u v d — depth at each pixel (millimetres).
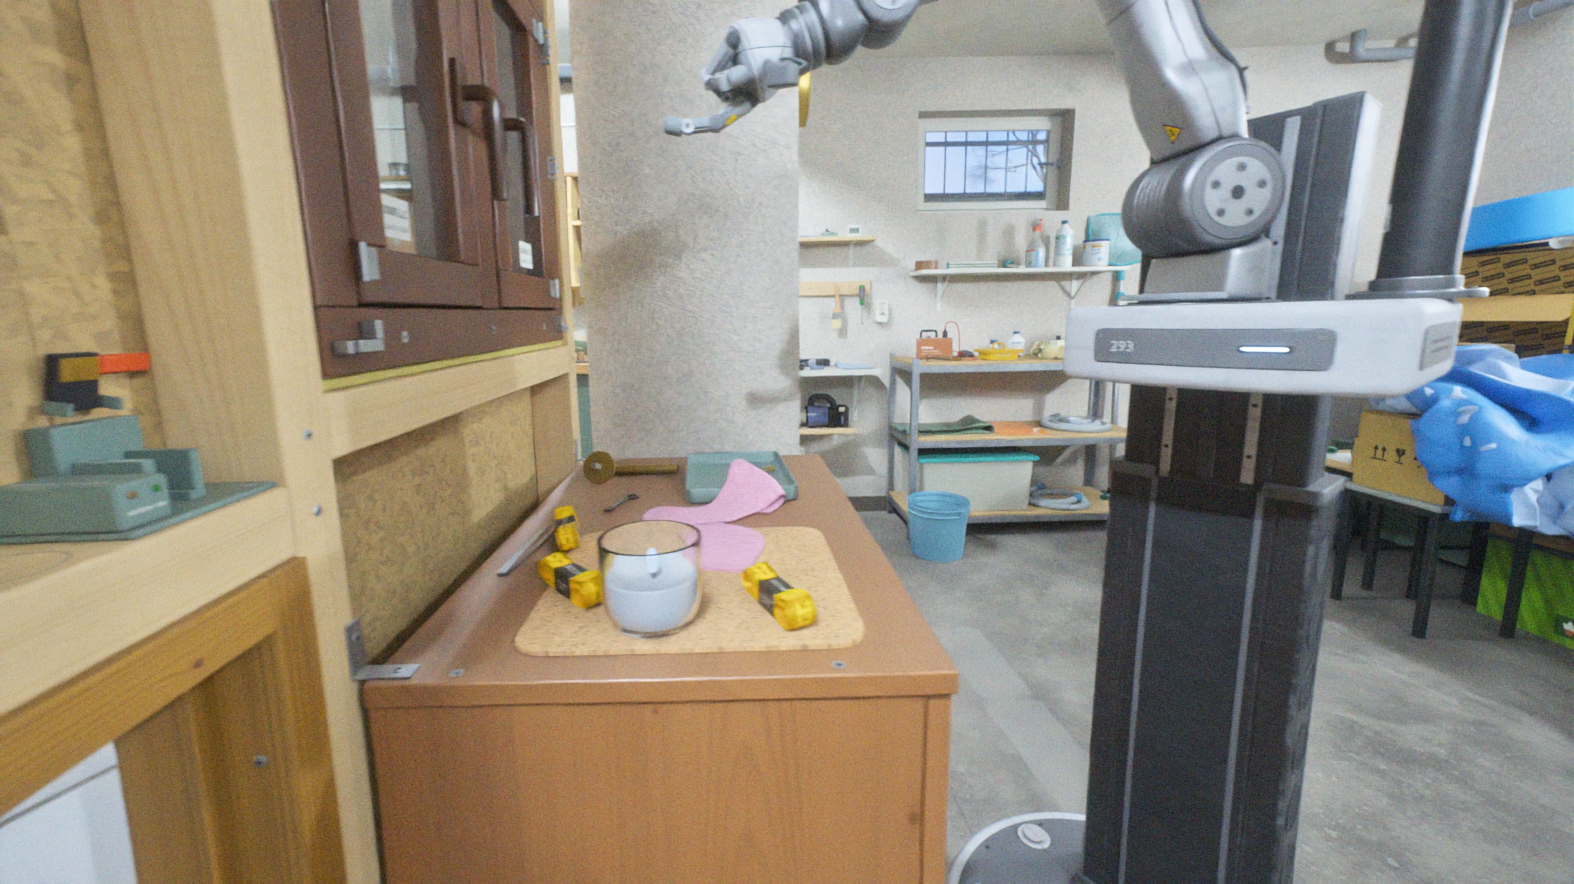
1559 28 2685
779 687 437
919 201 3369
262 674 369
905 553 2907
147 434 370
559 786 452
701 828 459
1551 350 2411
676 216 1097
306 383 402
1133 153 3235
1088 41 3011
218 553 332
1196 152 613
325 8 439
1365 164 674
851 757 451
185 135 352
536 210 763
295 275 394
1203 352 588
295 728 378
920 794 456
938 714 448
